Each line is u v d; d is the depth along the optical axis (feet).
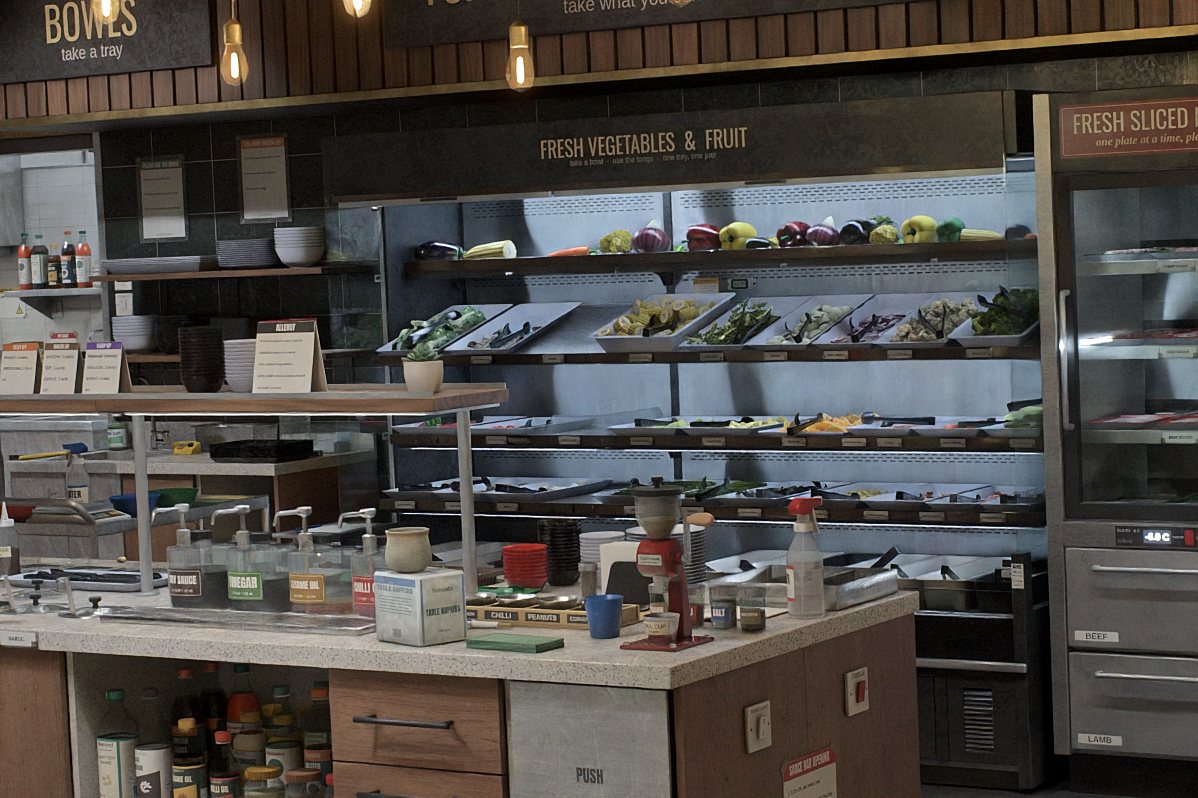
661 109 30.891
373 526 30.648
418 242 31.286
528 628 17.661
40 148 36.019
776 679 16.975
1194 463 27.111
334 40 30.400
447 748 16.877
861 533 29.453
